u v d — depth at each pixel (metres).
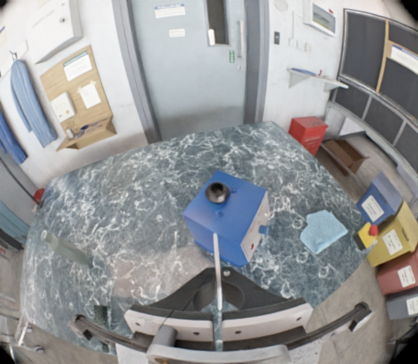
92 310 0.239
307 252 0.332
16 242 0.765
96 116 0.826
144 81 0.914
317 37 0.694
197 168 0.606
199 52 0.889
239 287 0.080
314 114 1.377
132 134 1.042
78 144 0.901
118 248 0.390
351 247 0.296
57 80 0.519
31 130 0.568
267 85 1.032
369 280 0.529
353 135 1.979
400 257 0.327
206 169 0.598
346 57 0.714
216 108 1.287
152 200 0.514
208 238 0.295
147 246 0.397
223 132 0.783
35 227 0.419
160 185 0.560
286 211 0.436
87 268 0.333
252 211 0.268
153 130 1.074
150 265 0.357
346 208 0.396
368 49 0.409
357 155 1.312
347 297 0.538
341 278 0.245
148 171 0.620
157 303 0.066
